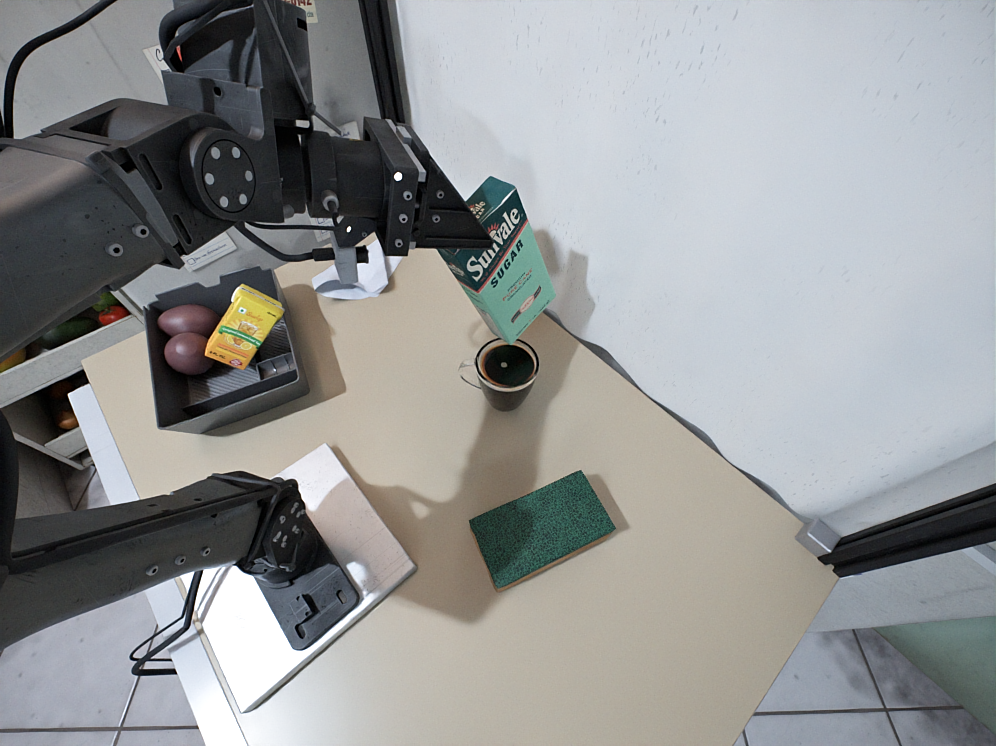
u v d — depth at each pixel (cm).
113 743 101.1
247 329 57.3
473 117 60.0
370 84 79.6
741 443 54.0
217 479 36.6
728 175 38.3
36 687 106.7
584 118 46.5
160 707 105.1
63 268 18.2
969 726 105.9
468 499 53.8
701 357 51.8
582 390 63.1
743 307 44.0
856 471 44.3
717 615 47.2
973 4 23.3
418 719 41.7
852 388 39.8
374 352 66.2
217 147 22.4
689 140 39.8
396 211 32.0
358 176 31.5
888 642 105.0
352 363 65.0
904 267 32.2
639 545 51.2
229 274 64.7
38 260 17.3
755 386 49.0
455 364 65.3
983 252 28.1
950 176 28.0
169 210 21.7
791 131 32.6
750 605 47.8
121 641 112.5
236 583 46.5
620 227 50.4
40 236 17.2
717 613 47.3
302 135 31.3
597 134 46.4
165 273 77.4
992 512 33.2
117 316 115.9
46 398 136.3
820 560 50.3
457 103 60.7
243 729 41.0
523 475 55.7
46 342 108.7
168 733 102.4
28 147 18.6
